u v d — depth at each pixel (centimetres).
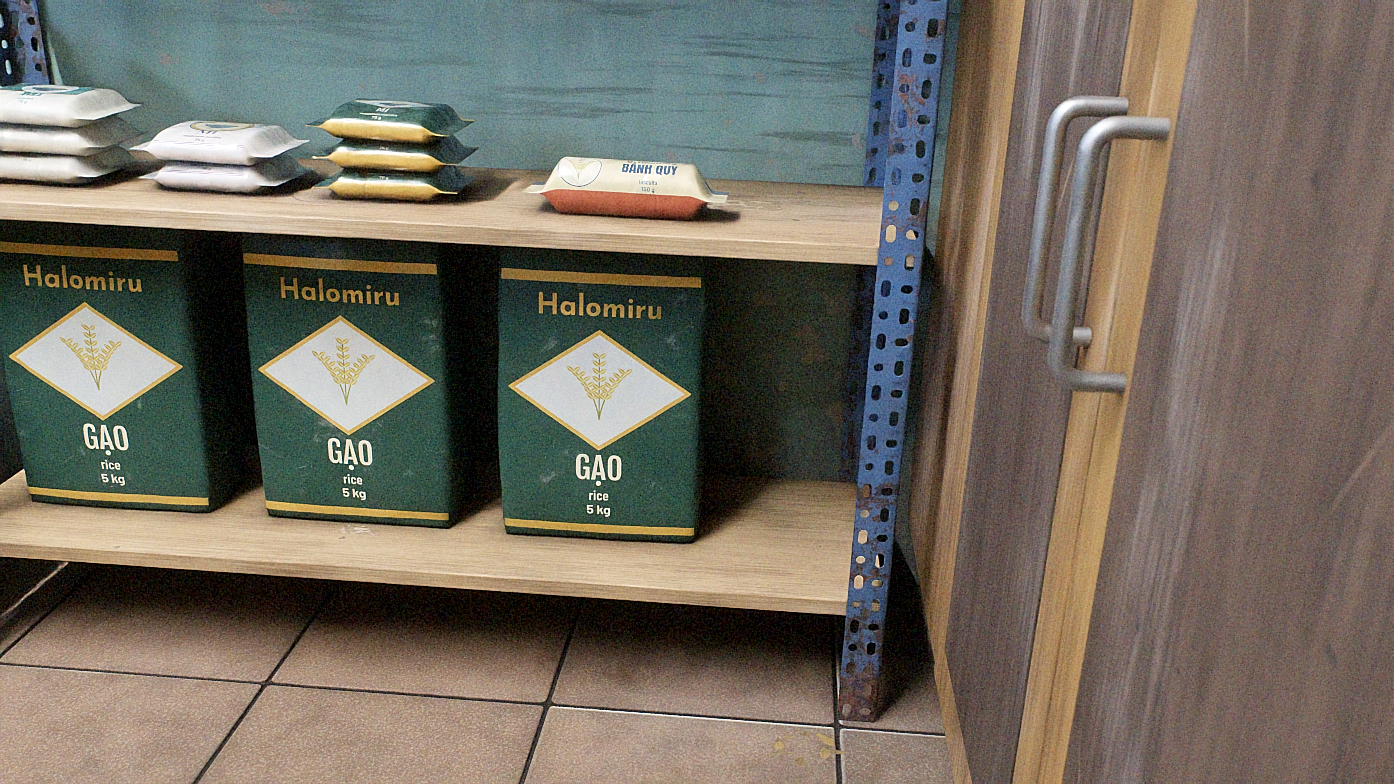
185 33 133.0
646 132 133.0
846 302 138.1
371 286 120.7
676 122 132.4
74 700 122.7
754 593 119.9
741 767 116.4
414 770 114.4
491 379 144.9
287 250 120.8
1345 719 33.6
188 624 136.6
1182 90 50.7
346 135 113.7
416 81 133.0
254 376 125.6
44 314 124.0
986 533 89.3
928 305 137.5
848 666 133.2
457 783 112.8
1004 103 93.2
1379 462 32.6
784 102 130.7
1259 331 41.1
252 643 133.4
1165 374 50.7
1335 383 35.4
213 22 132.4
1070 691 63.5
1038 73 80.4
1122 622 54.7
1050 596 69.1
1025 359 79.1
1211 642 43.8
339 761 115.2
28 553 124.6
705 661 133.1
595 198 112.2
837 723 123.9
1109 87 62.3
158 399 126.6
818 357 140.8
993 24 103.0
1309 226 37.7
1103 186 62.7
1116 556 56.2
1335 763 34.0
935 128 102.3
